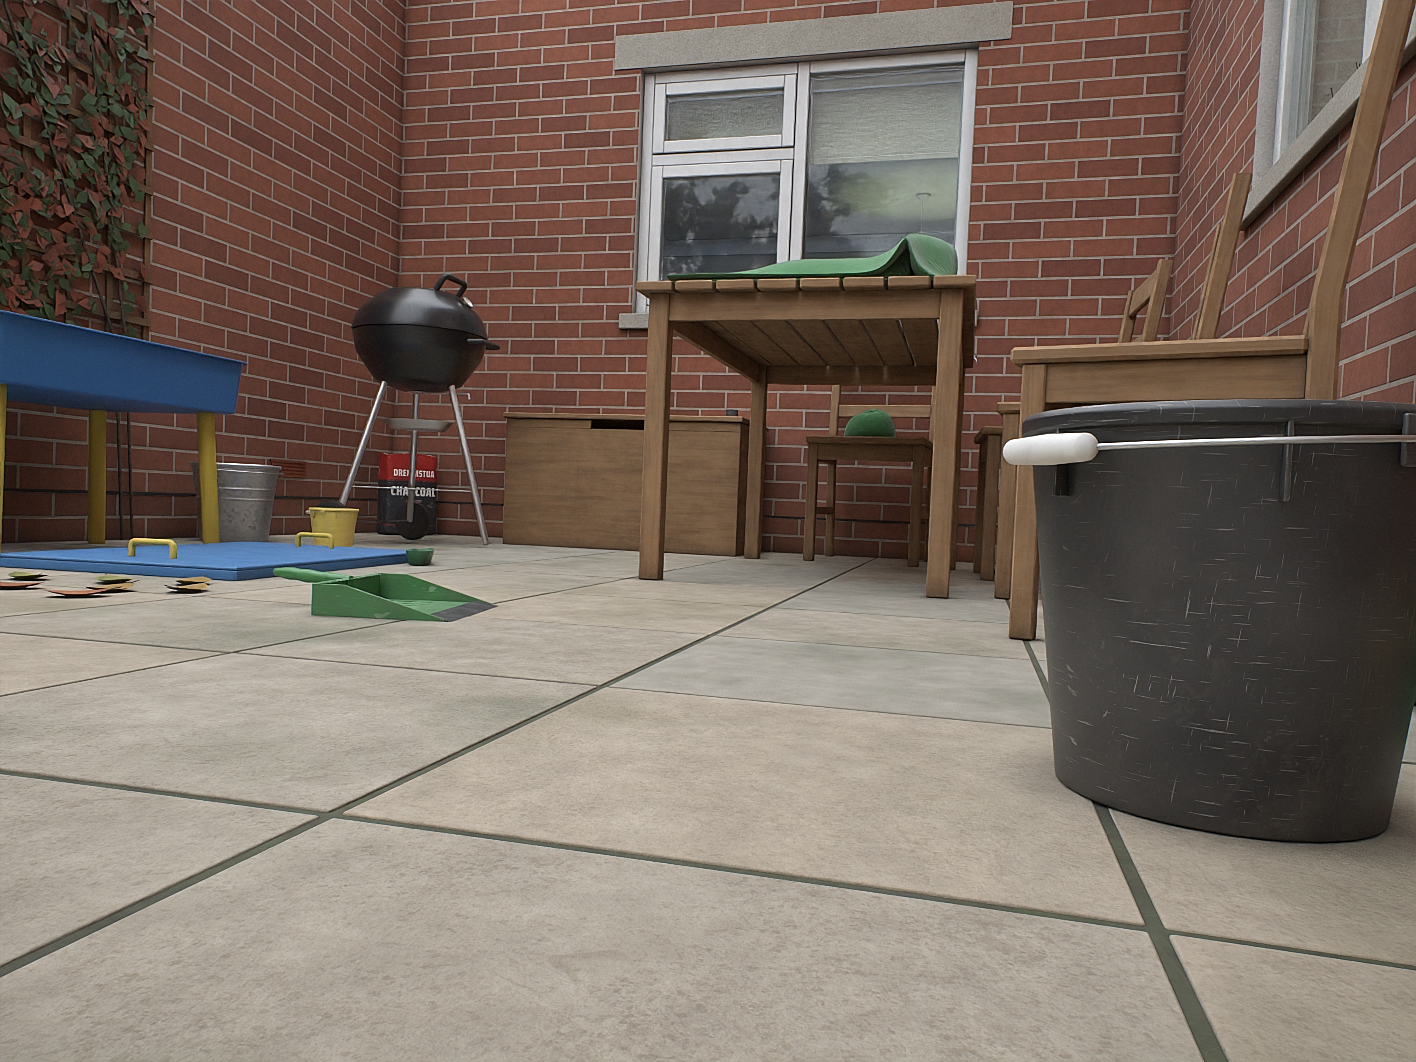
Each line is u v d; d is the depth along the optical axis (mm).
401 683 991
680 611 1752
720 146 4240
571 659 1180
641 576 2433
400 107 4568
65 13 2888
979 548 3297
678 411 4272
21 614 1386
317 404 4088
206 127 3449
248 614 1476
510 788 651
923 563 3766
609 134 4328
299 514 4011
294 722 810
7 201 2738
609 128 4327
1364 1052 370
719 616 1699
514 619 1545
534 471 3897
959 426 3382
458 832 568
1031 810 651
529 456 3902
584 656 1206
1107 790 664
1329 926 486
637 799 638
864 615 1818
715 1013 376
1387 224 1801
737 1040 358
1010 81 3899
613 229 4332
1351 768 607
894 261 2340
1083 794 686
